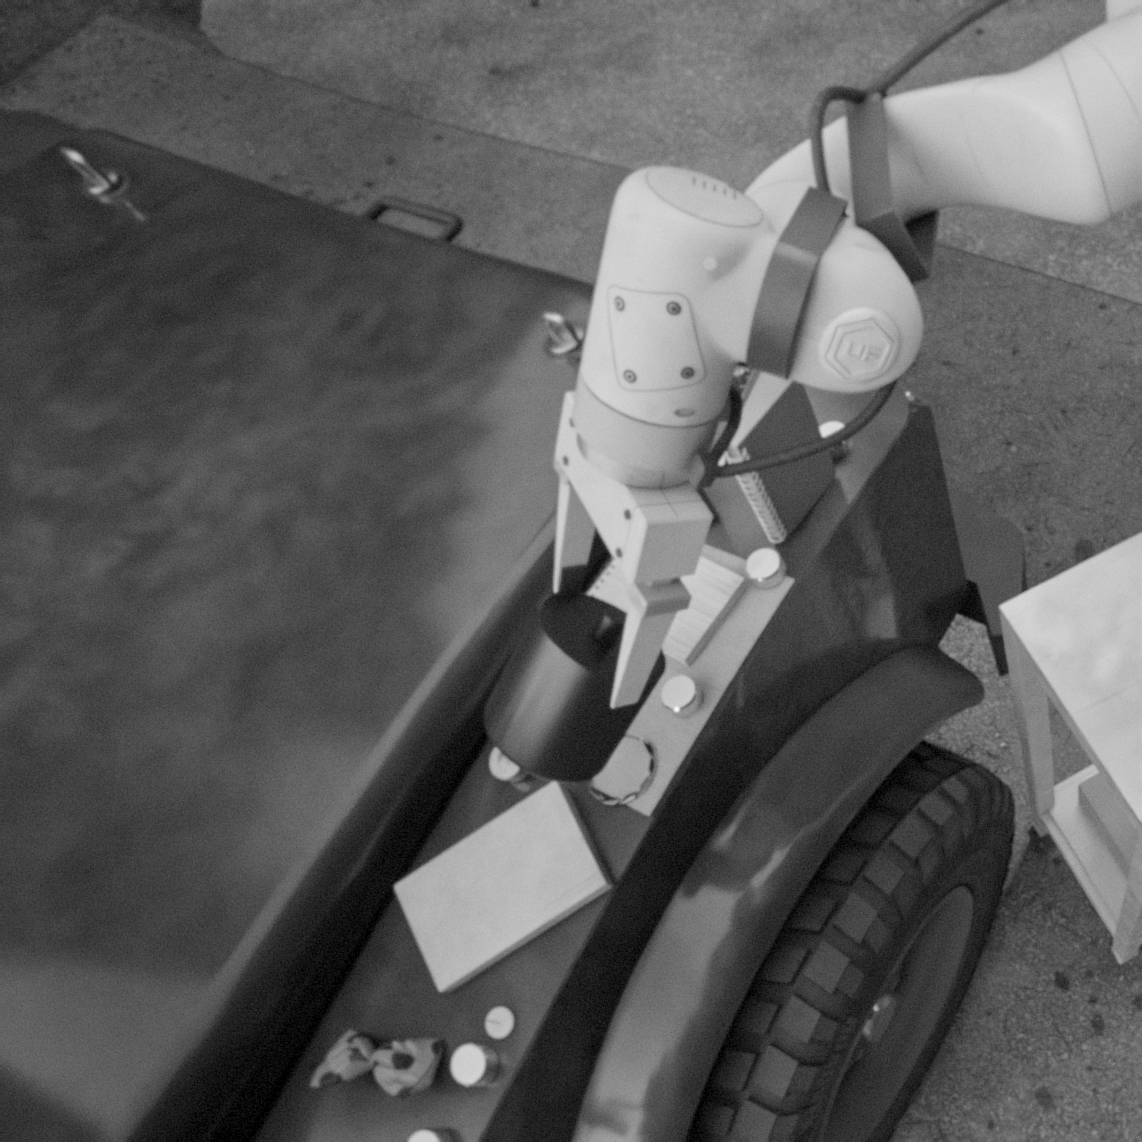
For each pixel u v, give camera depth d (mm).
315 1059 686
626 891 750
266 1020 647
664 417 413
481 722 765
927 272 445
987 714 1925
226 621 730
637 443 420
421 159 2578
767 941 855
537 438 812
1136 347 2235
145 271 902
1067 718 987
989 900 1533
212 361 842
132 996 611
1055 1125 1675
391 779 698
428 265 906
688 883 837
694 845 832
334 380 834
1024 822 1853
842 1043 1019
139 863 648
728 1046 947
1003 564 1284
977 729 1915
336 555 759
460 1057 671
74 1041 597
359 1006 700
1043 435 2147
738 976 836
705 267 358
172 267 906
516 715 545
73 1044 596
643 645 511
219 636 725
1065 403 2178
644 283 359
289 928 649
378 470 795
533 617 535
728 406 467
